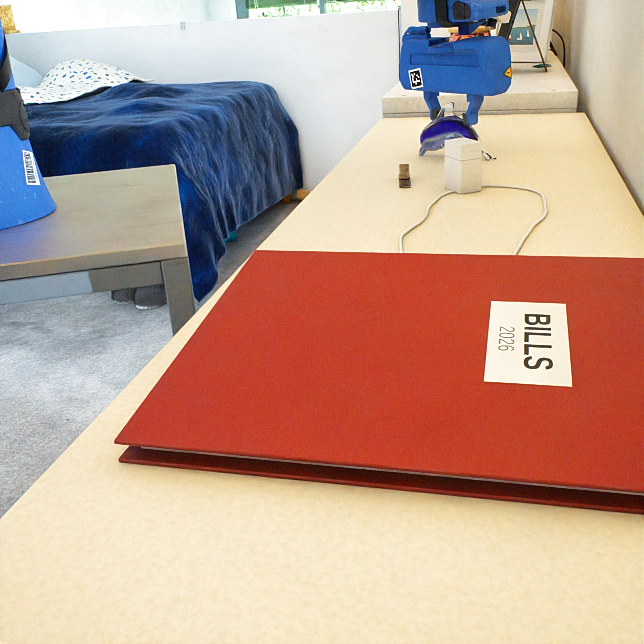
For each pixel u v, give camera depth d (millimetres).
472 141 920
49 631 315
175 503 391
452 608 313
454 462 381
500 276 556
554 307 508
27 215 834
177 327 762
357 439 404
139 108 2720
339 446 400
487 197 911
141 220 814
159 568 346
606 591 316
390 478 394
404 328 502
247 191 3021
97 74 3421
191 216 2446
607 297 514
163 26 3668
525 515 365
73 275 721
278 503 385
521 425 402
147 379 523
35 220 842
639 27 928
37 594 336
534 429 398
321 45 3534
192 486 404
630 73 983
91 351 2305
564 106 1451
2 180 809
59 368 2209
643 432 388
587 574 326
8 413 1979
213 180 2700
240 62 3654
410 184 990
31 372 2197
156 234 760
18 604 331
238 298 562
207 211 2503
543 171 1016
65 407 1989
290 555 349
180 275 741
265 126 3324
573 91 1437
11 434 1878
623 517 359
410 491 388
